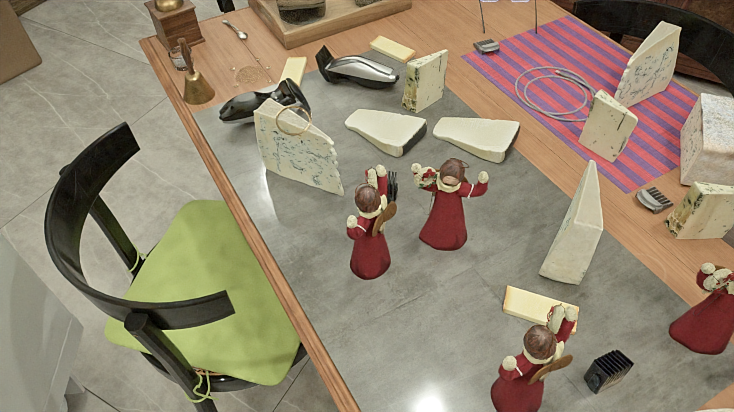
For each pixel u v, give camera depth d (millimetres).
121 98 2348
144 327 802
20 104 2338
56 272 1769
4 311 1031
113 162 1073
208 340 1067
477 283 816
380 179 765
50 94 2378
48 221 906
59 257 861
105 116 2272
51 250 866
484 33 1246
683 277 817
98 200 1074
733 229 871
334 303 800
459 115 1065
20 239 1861
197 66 1196
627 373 721
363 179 960
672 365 726
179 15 1187
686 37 1297
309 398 1480
